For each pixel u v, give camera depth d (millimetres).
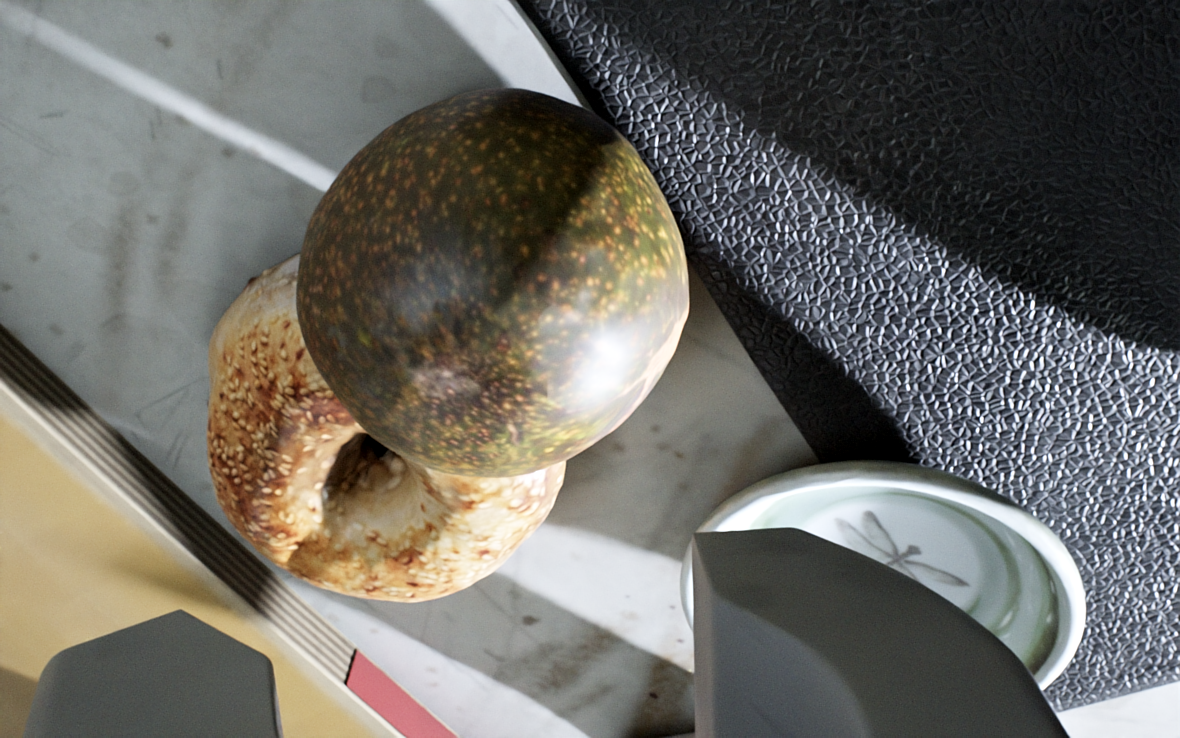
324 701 524
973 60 365
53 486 480
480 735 550
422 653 527
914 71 370
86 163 424
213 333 438
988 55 364
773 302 417
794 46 371
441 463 351
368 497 450
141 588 503
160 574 497
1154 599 462
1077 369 415
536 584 498
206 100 406
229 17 390
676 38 374
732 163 393
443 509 432
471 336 327
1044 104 369
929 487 413
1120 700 492
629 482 465
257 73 398
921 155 383
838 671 166
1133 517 444
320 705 526
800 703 174
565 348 331
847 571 193
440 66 390
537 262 326
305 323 346
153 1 390
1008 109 371
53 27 399
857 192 393
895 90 374
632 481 465
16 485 483
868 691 161
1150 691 488
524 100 348
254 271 438
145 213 431
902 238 399
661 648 508
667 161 395
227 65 398
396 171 336
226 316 429
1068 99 367
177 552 490
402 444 348
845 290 411
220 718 166
